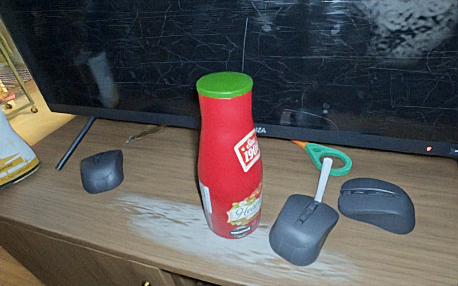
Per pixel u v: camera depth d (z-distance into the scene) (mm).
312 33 299
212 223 310
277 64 333
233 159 243
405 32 272
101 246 320
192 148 491
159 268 318
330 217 306
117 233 334
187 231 333
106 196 392
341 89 330
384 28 275
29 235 384
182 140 515
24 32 413
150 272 330
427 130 331
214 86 213
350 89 327
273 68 338
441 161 425
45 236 363
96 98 461
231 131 230
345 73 316
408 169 413
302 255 277
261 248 307
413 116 325
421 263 281
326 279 272
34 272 541
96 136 544
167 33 348
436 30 262
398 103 320
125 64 398
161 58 374
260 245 311
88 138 538
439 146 340
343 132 368
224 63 353
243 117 228
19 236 403
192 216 353
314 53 312
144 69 394
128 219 353
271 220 342
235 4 302
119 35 369
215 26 325
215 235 326
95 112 484
